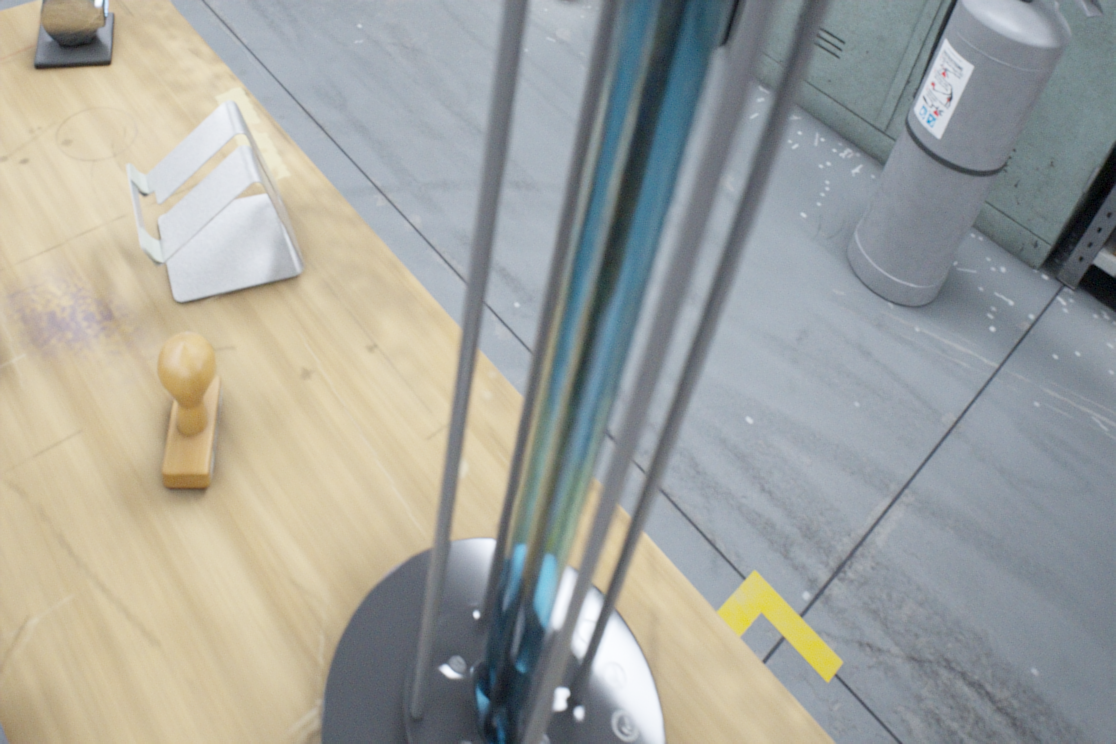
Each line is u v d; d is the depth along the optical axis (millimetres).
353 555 490
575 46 2540
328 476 523
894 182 1870
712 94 2451
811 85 2413
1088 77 1882
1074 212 2020
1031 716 1328
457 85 2332
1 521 477
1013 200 2078
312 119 2157
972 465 1656
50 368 551
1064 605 1468
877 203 1928
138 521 488
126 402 541
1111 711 1346
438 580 327
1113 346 1930
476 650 415
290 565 481
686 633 481
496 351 1718
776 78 2491
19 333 567
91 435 522
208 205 579
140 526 486
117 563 470
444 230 1940
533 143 2197
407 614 435
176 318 592
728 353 1785
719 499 1542
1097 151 1908
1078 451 1708
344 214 683
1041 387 1818
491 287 1837
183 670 436
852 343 1845
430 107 2250
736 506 1536
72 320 579
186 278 614
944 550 1519
